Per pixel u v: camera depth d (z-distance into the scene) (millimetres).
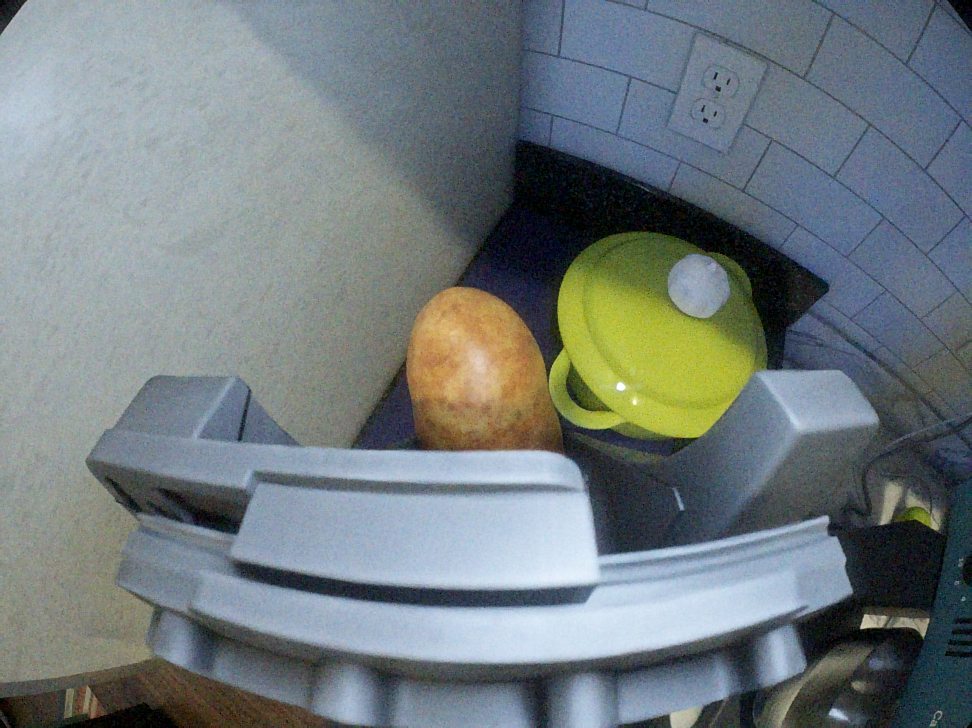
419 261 355
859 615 292
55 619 85
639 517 76
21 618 62
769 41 176
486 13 224
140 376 133
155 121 87
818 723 147
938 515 345
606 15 235
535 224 492
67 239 76
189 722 836
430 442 115
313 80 145
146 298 123
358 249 260
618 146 366
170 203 114
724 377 281
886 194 207
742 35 187
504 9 239
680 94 270
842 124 192
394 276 326
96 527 119
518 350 111
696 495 55
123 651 137
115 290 106
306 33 122
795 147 245
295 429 282
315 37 128
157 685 885
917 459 392
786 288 380
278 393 245
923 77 94
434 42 202
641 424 292
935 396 313
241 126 126
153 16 57
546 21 265
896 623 291
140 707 720
